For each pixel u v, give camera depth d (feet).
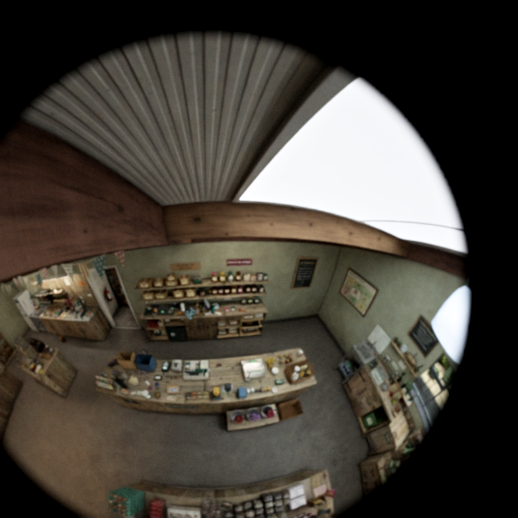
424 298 2.440
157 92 0.310
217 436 6.098
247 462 4.548
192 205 3.028
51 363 6.461
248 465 4.380
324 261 10.281
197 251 9.831
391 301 4.961
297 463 3.790
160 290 10.970
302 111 0.355
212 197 2.696
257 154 1.077
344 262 9.357
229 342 12.174
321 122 0.398
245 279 10.313
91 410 6.501
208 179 1.780
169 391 6.124
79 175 0.670
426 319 2.202
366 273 7.115
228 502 1.974
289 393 6.137
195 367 7.103
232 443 5.660
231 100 0.419
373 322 6.444
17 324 9.846
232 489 3.055
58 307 11.591
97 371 9.363
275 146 0.819
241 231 3.385
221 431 6.353
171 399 5.789
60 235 0.643
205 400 5.748
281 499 1.531
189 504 1.897
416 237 1.705
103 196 1.042
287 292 11.877
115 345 11.880
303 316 13.572
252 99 0.390
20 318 10.572
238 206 3.058
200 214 3.149
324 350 10.112
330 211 2.722
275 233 3.400
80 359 10.047
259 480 3.461
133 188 1.610
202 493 2.739
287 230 3.346
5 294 8.083
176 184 1.867
